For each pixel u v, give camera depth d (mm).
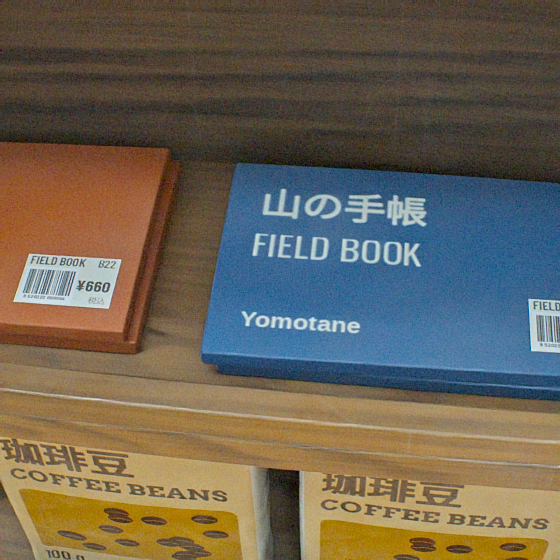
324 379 355
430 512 469
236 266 373
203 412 334
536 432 326
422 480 349
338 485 465
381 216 387
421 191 395
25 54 395
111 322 358
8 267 374
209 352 350
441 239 379
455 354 347
